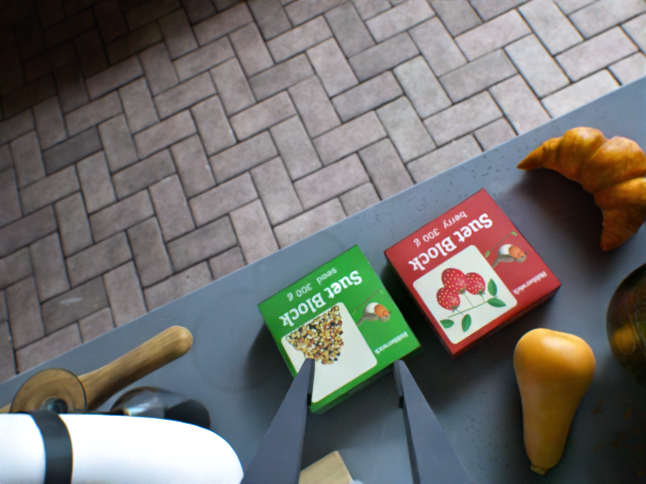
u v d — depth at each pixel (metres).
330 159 1.614
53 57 1.988
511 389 0.518
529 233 0.566
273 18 1.844
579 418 0.498
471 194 0.593
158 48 1.900
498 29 1.653
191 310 0.611
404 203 0.605
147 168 1.734
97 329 1.571
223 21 1.884
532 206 0.575
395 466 0.514
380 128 1.616
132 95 1.850
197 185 1.674
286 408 0.235
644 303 0.421
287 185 1.611
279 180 1.622
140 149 1.764
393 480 0.511
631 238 0.544
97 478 0.233
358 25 1.765
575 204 0.567
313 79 1.724
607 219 0.529
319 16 1.808
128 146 1.778
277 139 1.673
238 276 0.614
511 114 1.547
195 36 1.891
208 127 1.741
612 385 0.502
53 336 1.591
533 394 0.468
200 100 1.786
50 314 1.620
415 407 0.238
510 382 0.520
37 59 2.002
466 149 1.538
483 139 1.537
